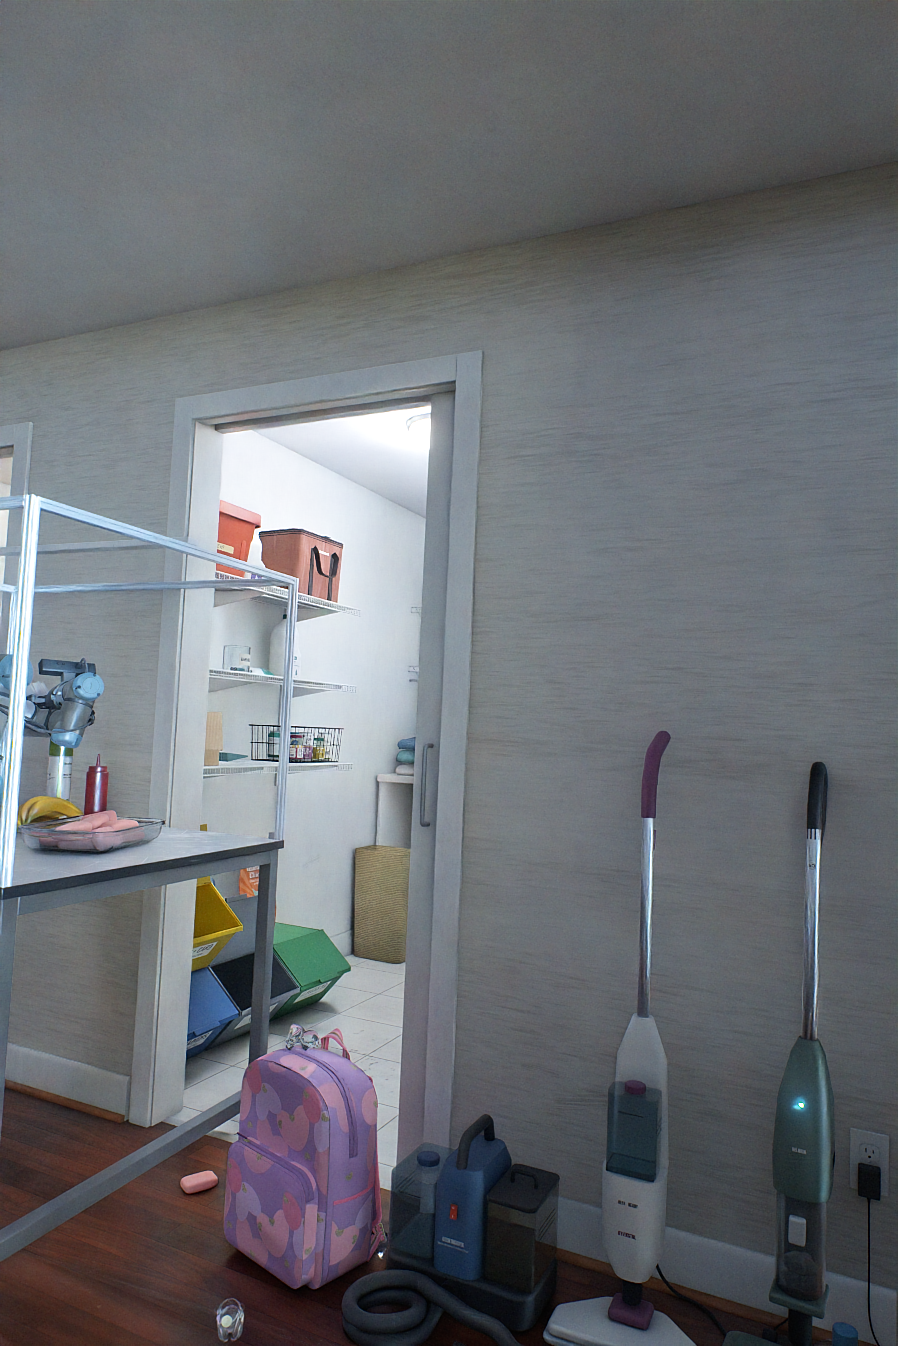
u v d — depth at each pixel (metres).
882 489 1.855
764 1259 1.829
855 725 1.842
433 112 1.806
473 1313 1.671
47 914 2.795
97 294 2.652
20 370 3.049
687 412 2.044
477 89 1.736
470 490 2.253
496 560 2.223
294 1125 1.911
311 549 3.739
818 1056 1.689
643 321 2.106
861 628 1.851
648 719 2.028
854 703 1.846
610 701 2.069
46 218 2.256
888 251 1.885
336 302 2.496
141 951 2.601
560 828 2.098
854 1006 1.803
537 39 1.605
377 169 1.999
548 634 2.148
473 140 1.887
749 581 1.956
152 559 2.720
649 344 2.095
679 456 2.044
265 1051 2.343
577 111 1.785
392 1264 1.852
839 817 1.842
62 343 2.969
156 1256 1.939
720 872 1.935
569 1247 1.999
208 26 1.608
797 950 1.857
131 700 2.713
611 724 2.064
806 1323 1.645
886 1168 1.751
